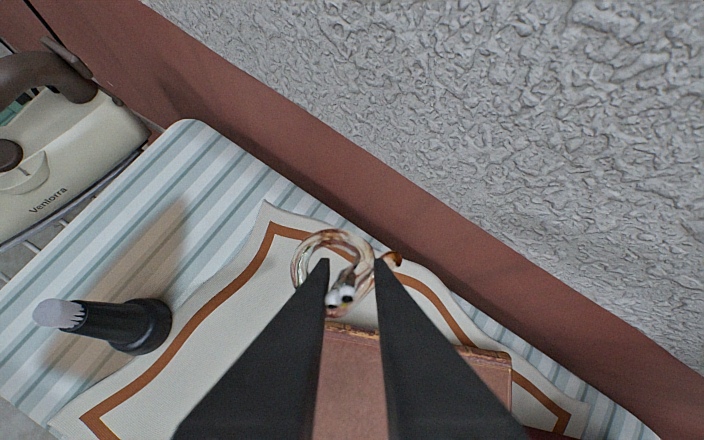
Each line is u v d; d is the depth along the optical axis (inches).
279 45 10.05
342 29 8.13
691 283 8.37
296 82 11.16
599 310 11.92
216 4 10.18
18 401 12.70
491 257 13.35
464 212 11.78
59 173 14.16
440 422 2.37
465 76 7.22
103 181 15.85
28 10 22.55
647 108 5.68
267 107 13.86
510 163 8.57
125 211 15.14
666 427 17.75
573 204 8.48
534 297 14.07
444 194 11.57
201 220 15.46
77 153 14.29
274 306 14.80
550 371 15.58
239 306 14.62
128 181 15.53
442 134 9.14
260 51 10.88
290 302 3.93
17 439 39.33
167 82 18.39
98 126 14.45
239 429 2.31
